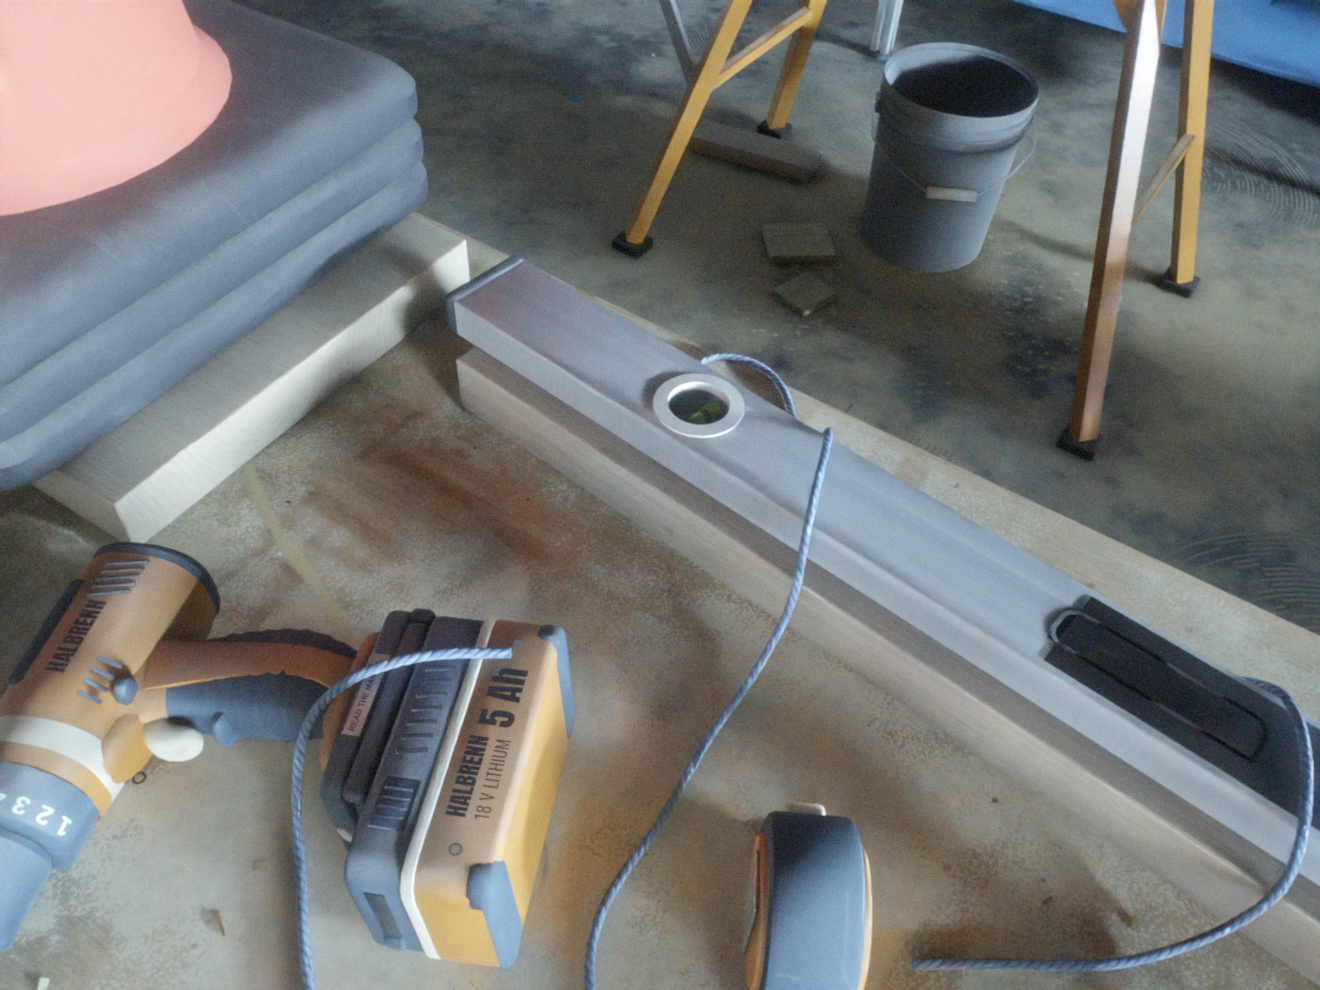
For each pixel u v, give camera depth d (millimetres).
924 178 2241
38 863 456
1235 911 486
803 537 553
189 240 600
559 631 487
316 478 648
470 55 2959
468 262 791
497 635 484
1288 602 1842
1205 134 2848
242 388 640
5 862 445
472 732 452
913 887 499
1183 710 492
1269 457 2069
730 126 2701
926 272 2404
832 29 3150
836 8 3240
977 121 2123
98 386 597
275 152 641
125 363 602
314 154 656
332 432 673
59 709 477
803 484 574
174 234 594
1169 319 2332
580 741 541
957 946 483
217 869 491
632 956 474
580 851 504
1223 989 475
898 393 2143
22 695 482
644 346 641
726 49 2092
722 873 500
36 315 543
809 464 584
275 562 605
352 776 446
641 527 633
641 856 500
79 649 496
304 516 628
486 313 655
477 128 2717
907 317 2299
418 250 735
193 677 498
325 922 478
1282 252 2513
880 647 548
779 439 595
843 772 536
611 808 518
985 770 540
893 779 534
